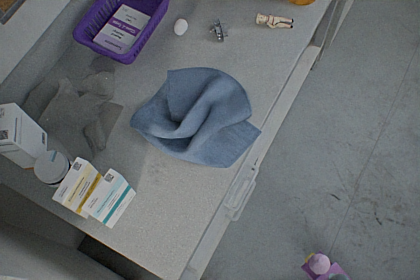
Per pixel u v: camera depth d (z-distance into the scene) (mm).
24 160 921
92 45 1017
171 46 1093
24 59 994
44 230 1472
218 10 1132
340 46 2148
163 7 1059
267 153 1934
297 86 1841
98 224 913
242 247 1769
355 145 1924
